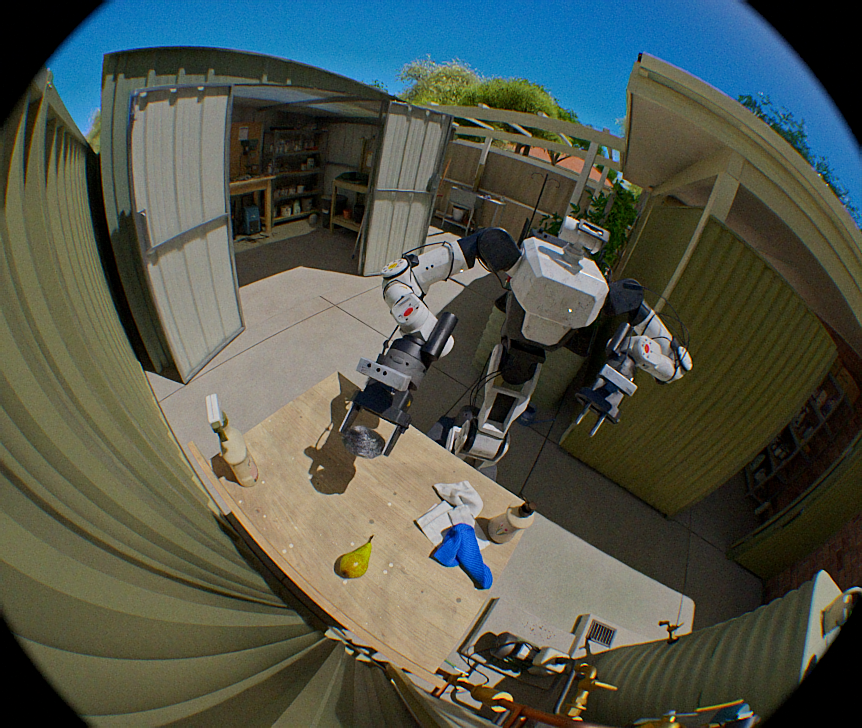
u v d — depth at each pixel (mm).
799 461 1328
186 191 1161
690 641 497
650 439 1500
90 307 508
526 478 1783
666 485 1545
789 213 490
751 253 728
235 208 3350
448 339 569
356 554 528
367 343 2435
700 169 1058
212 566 461
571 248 691
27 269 110
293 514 600
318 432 779
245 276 2872
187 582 274
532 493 1705
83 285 457
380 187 2617
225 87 941
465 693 807
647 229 2669
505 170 4623
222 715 79
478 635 1006
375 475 725
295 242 3733
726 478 1209
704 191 1697
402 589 530
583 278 698
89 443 198
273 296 2676
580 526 1565
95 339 466
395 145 2354
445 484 740
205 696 86
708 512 1697
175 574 258
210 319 1822
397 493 701
